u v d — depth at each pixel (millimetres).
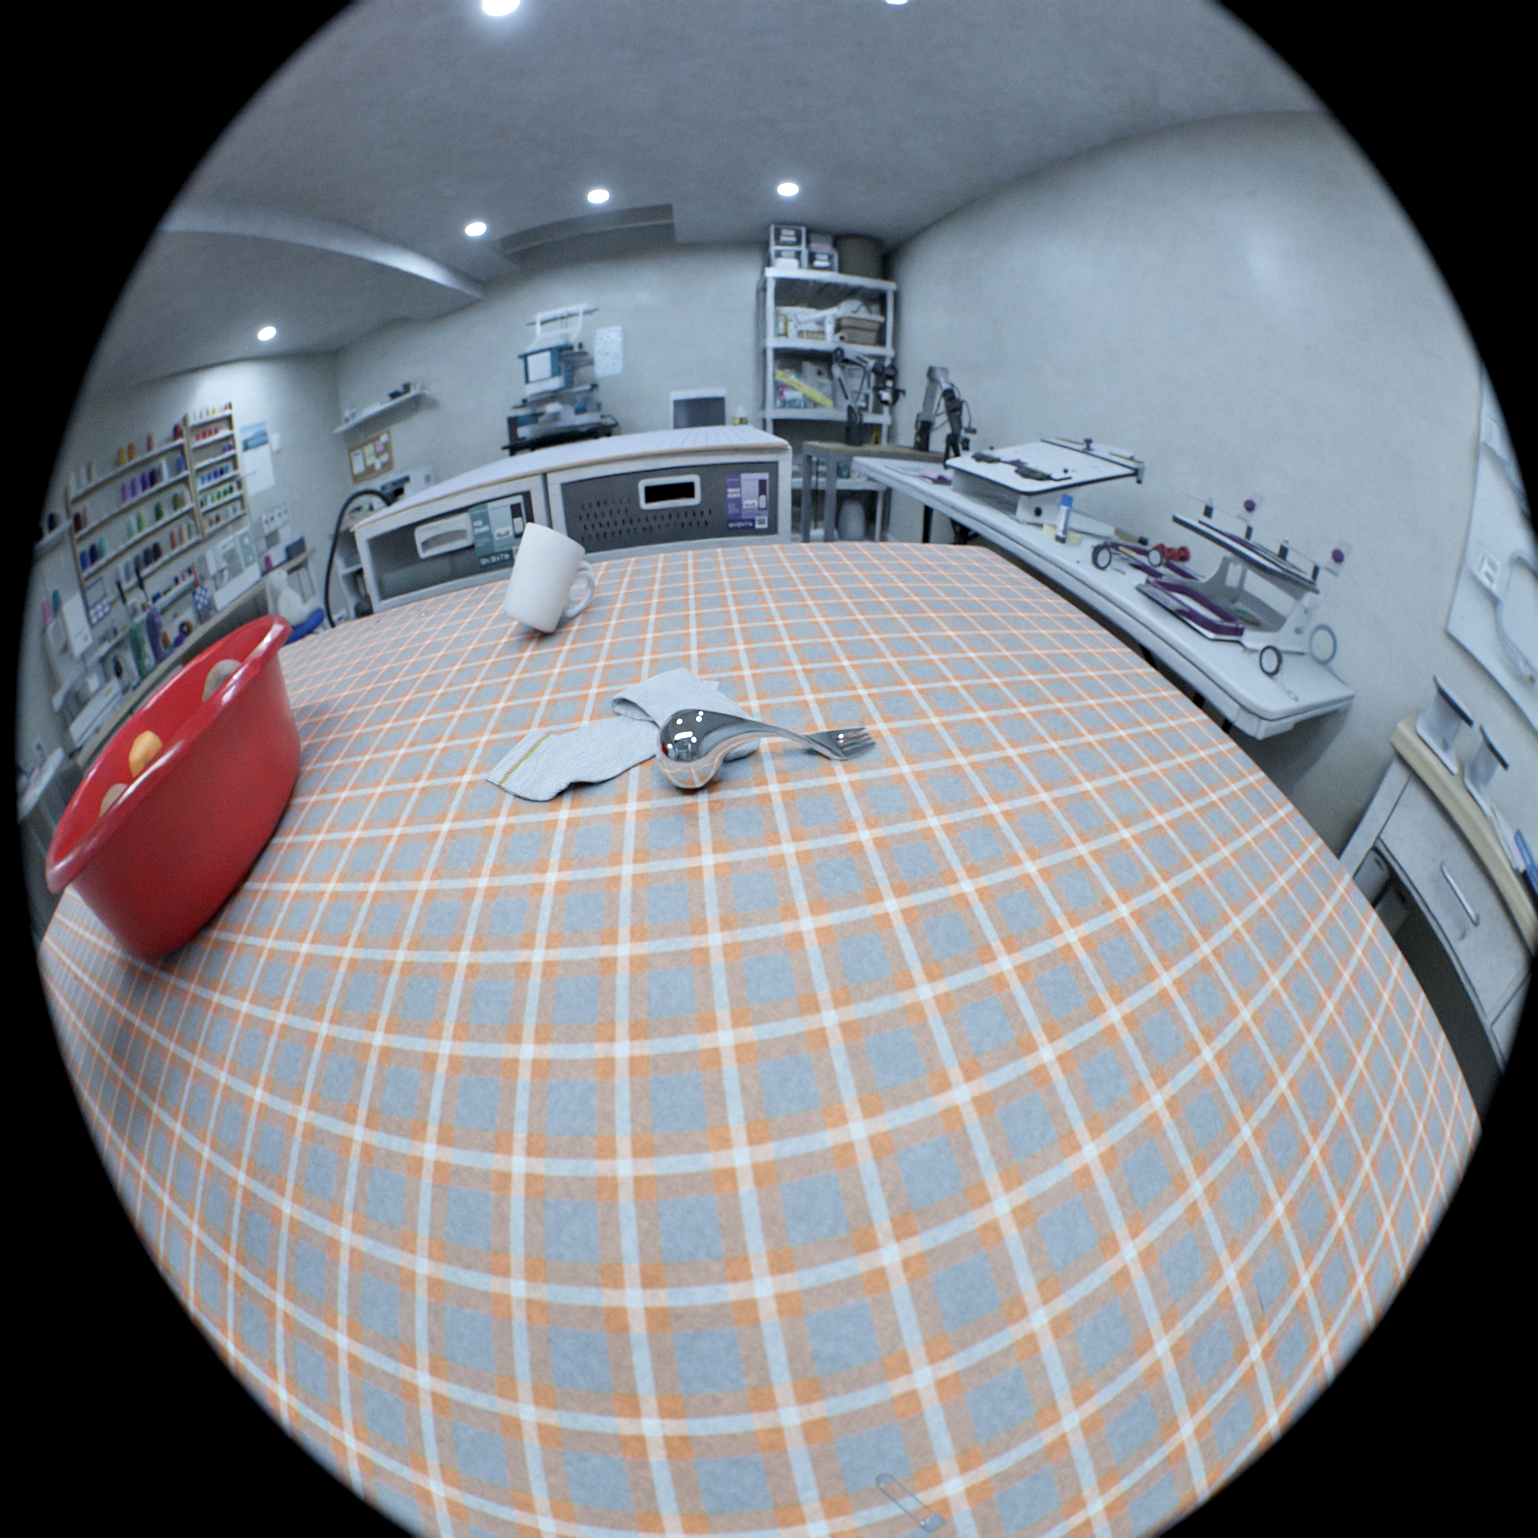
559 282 2258
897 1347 95
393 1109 140
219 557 999
